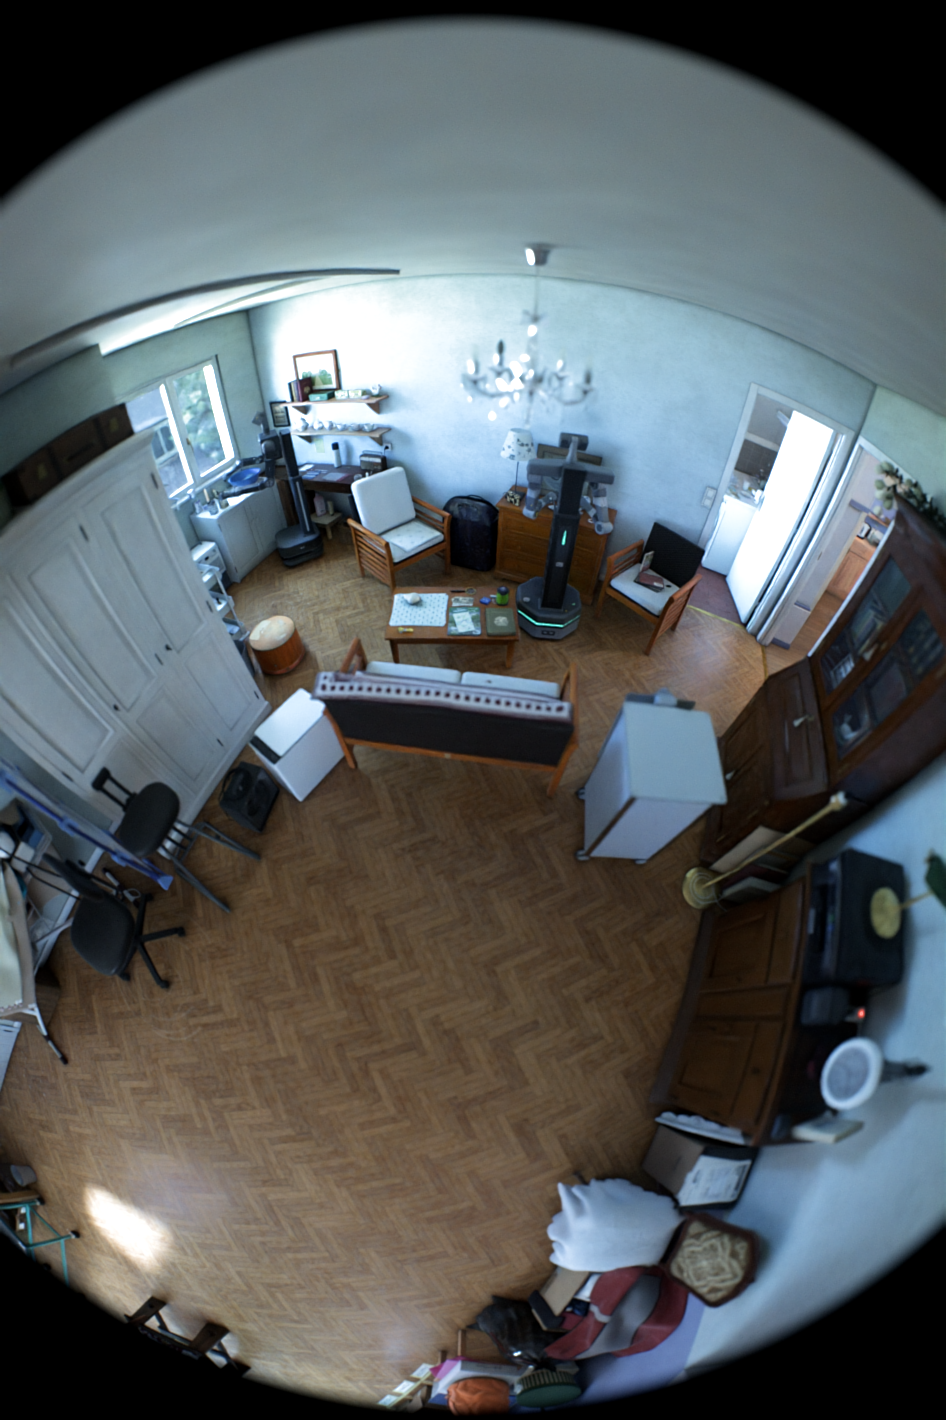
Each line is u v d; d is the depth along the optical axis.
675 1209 0.780
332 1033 1.653
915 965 0.720
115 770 1.637
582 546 3.087
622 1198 0.901
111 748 1.589
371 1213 1.038
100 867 2.017
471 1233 0.984
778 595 2.970
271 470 2.935
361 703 1.867
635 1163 1.200
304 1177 1.132
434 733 2.035
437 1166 1.247
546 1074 1.556
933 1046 0.446
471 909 2.074
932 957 0.658
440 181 0.314
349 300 2.290
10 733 1.020
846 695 1.401
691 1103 1.130
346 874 2.163
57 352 0.657
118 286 0.390
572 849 2.269
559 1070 1.565
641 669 3.067
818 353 1.423
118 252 0.225
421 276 2.028
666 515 2.960
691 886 2.080
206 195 0.182
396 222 0.564
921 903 0.825
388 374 2.809
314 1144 1.267
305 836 2.280
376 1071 1.552
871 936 0.842
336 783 2.487
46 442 1.017
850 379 1.416
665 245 0.545
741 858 1.974
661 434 2.473
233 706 2.426
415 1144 1.321
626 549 2.993
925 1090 0.360
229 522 3.246
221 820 2.302
